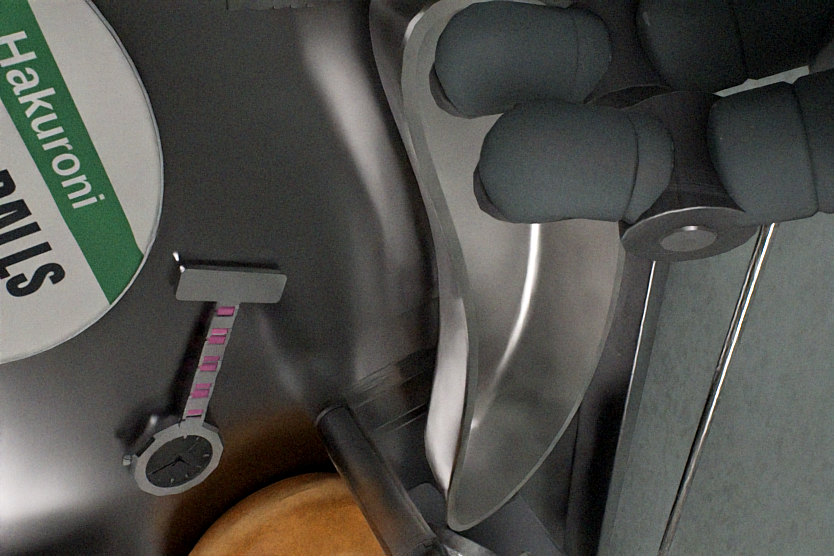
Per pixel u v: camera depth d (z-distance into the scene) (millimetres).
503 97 99
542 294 308
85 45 147
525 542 413
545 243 292
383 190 242
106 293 182
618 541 615
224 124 198
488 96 99
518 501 433
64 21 142
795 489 388
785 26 92
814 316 329
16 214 160
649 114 91
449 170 248
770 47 94
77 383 220
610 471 415
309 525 277
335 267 250
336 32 200
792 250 325
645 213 88
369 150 229
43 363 210
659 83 99
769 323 356
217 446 255
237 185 211
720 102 89
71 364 215
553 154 84
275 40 192
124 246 177
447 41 99
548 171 85
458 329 262
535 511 467
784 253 330
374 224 249
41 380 213
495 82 98
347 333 273
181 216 207
